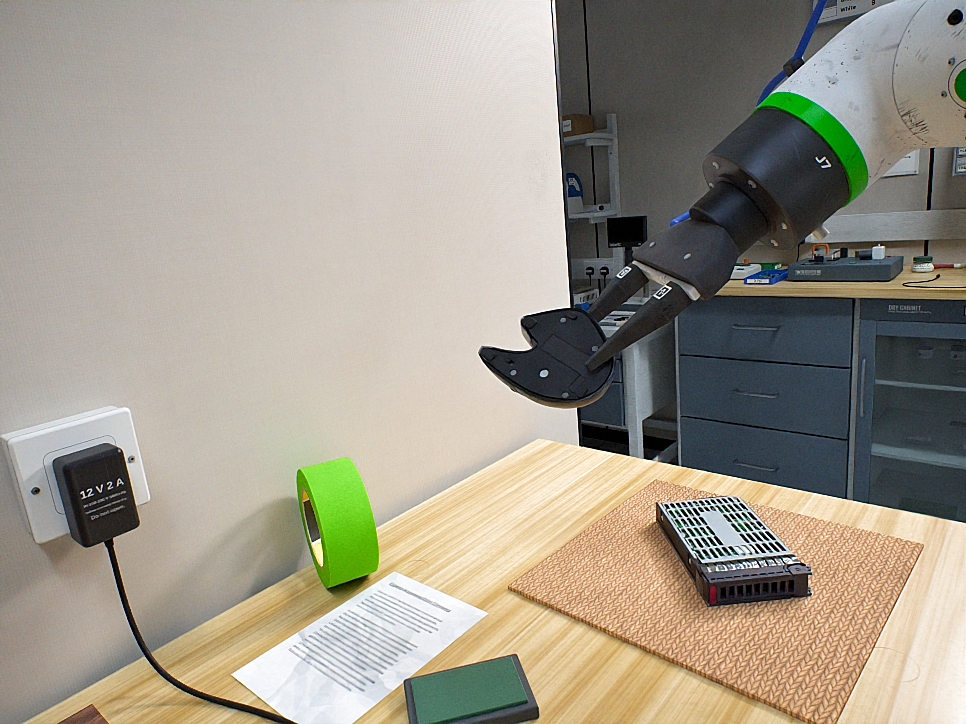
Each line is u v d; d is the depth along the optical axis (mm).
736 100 2579
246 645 566
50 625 523
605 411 2518
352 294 722
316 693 499
